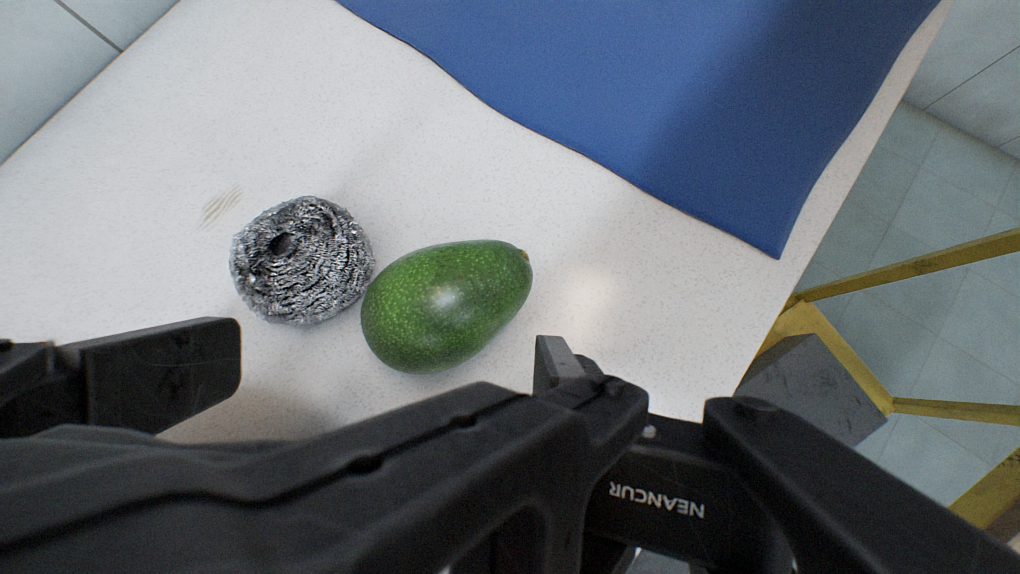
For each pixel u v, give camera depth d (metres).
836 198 0.248
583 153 0.262
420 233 0.256
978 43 1.016
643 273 0.242
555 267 0.246
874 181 1.172
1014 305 1.059
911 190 1.159
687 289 0.238
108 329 0.251
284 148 0.279
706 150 0.259
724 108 0.267
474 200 0.260
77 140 0.291
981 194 1.145
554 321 0.237
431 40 0.291
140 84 0.301
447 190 0.263
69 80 0.297
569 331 0.235
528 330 0.237
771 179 0.250
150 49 0.310
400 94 0.285
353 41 0.300
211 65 0.302
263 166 0.276
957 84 1.115
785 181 0.249
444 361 0.187
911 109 1.228
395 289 0.177
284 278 0.204
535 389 0.090
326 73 0.294
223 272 0.257
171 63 0.305
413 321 0.174
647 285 0.240
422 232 0.257
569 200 0.257
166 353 0.079
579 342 0.233
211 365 0.091
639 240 0.248
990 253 0.558
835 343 0.917
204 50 0.306
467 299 0.179
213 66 0.302
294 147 0.278
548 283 0.243
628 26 0.288
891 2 0.281
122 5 0.297
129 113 0.294
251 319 0.247
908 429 0.995
